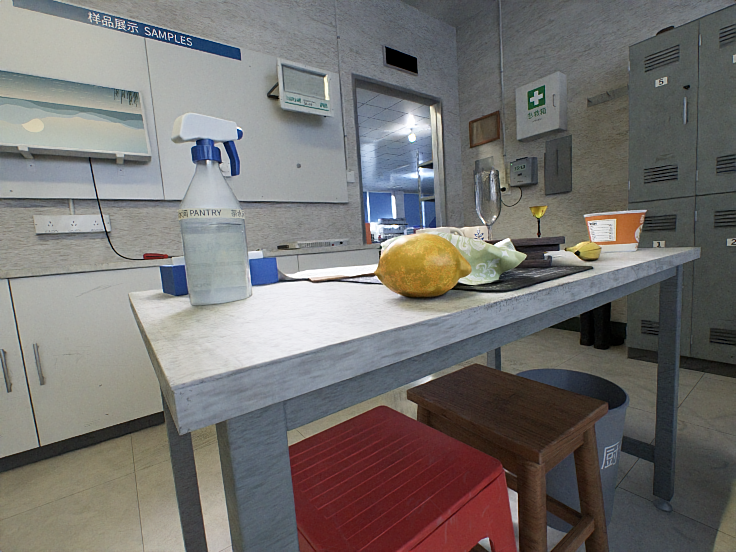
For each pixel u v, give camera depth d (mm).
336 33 2523
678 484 1059
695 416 1426
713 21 1626
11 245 1568
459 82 3329
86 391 1463
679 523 919
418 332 281
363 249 2326
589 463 712
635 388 1716
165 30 1848
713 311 1758
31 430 1362
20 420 1341
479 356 2339
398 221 19549
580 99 2524
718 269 1725
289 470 250
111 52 1715
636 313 2030
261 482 237
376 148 10686
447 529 439
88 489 1225
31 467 1378
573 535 690
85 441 1514
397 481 501
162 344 260
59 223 1638
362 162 12400
